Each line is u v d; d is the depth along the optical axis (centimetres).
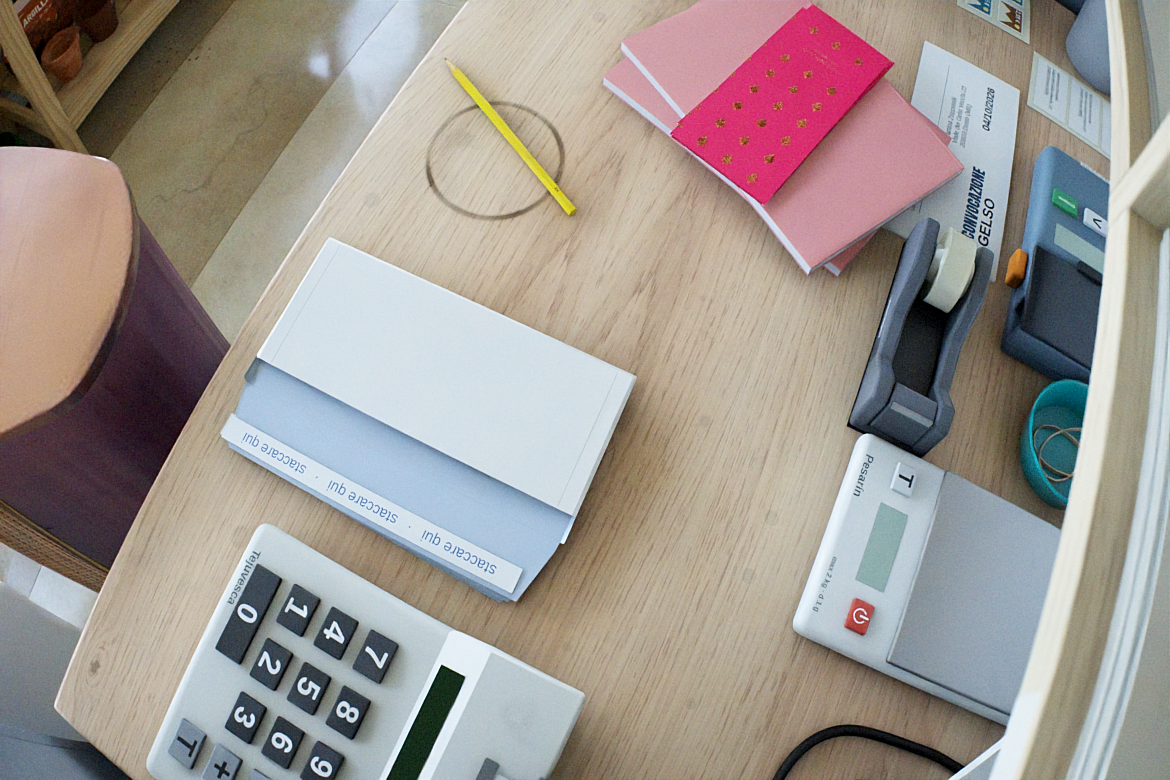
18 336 50.1
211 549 50.2
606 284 57.9
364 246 58.2
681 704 48.5
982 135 64.6
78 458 56.5
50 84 144.5
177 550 50.0
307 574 46.9
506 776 41.5
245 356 54.9
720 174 61.1
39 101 131.8
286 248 155.3
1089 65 67.4
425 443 51.7
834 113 61.4
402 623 46.3
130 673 46.9
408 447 52.1
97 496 62.9
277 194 159.5
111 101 167.9
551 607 50.2
